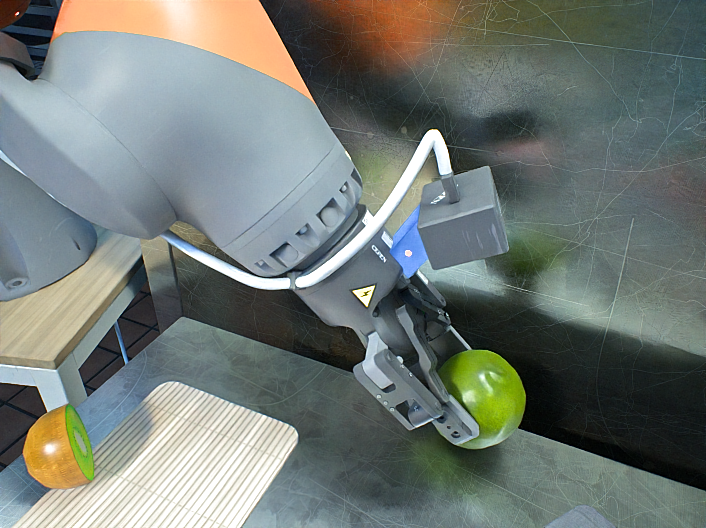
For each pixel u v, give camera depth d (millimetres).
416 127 443
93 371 1746
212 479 394
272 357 506
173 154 281
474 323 516
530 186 428
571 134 397
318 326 606
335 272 338
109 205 279
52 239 700
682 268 411
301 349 637
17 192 659
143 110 268
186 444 419
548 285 464
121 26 264
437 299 443
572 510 373
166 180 287
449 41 400
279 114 301
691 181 379
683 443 486
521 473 406
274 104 299
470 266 487
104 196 274
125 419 438
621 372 477
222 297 650
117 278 717
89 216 298
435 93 423
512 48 385
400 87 432
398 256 353
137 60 264
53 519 366
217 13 282
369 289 343
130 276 740
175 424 435
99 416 444
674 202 391
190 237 621
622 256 426
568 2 357
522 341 503
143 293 2100
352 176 351
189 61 270
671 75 354
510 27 379
